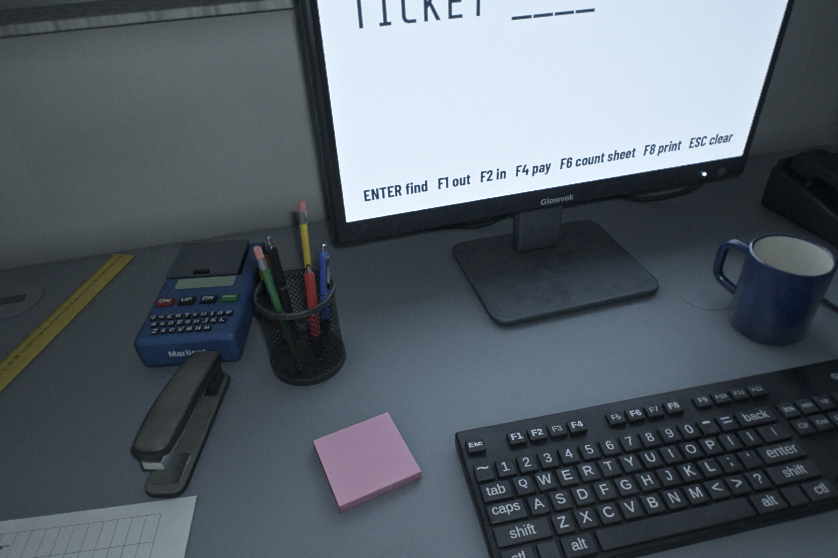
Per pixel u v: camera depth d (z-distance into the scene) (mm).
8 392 615
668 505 456
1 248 813
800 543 443
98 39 697
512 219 867
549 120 629
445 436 543
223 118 784
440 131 602
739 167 741
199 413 569
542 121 627
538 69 593
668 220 845
